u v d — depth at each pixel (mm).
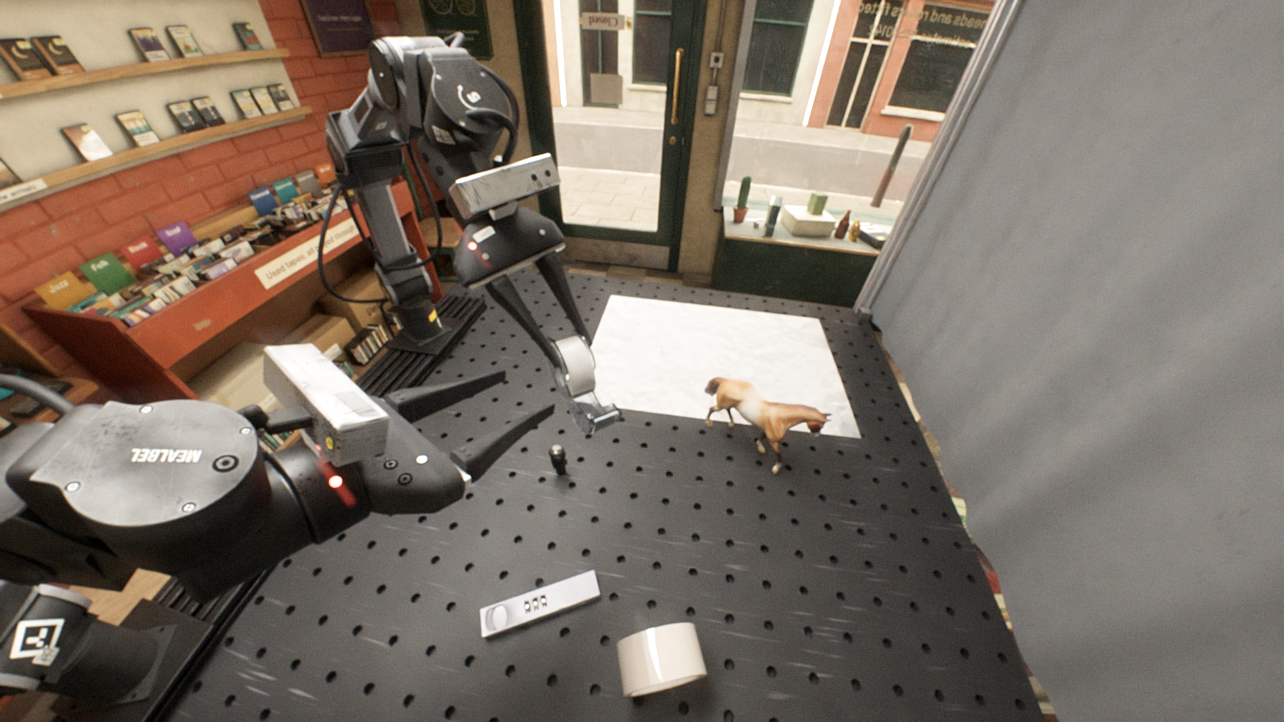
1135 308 384
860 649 451
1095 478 404
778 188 4810
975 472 591
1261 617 249
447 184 323
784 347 899
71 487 107
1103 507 396
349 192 1581
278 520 179
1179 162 356
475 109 270
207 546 138
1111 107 427
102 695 318
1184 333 339
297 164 1625
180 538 126
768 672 441
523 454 640
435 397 304
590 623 461
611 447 661
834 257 2193
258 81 1380
